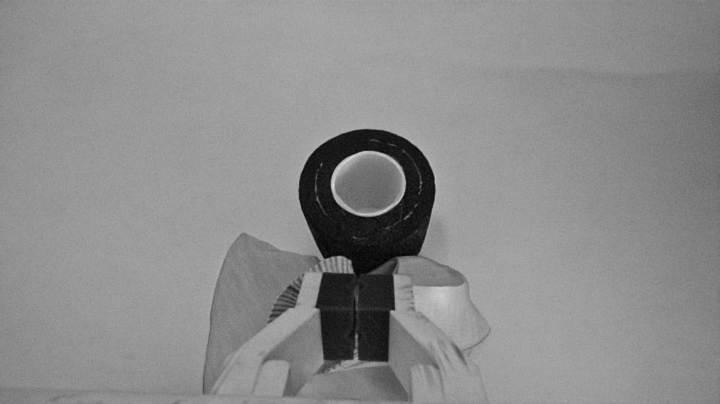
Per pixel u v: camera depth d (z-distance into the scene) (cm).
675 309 17.0
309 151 22.3
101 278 19.4
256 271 17.8
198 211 20.9
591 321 17.0
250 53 26.5
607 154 20.9
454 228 19.5
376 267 16.2
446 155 21.5
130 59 26.9
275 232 20.0
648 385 15.7
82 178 22.4
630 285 17.6
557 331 16.9
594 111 22.3
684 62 23.6
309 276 10.6
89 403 6.2
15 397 6.4
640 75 23.4
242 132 23.2
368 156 16.0
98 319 18.4
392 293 9.9
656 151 20.8
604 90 23.0
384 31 26.6
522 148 21.4
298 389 9.4
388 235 14.1
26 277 19.7
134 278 19.3
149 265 19.6
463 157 21.4
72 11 29.9
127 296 18.9
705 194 19.5
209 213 20.8
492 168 21.0
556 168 20.7
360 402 6.2
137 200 21.4
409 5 27.8
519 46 25.2
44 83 26.3
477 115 22.7
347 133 16.4
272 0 29.0
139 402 6.2
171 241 20.1
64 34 28.6
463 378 7.4
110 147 23.3
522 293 17.7
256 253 17.9
